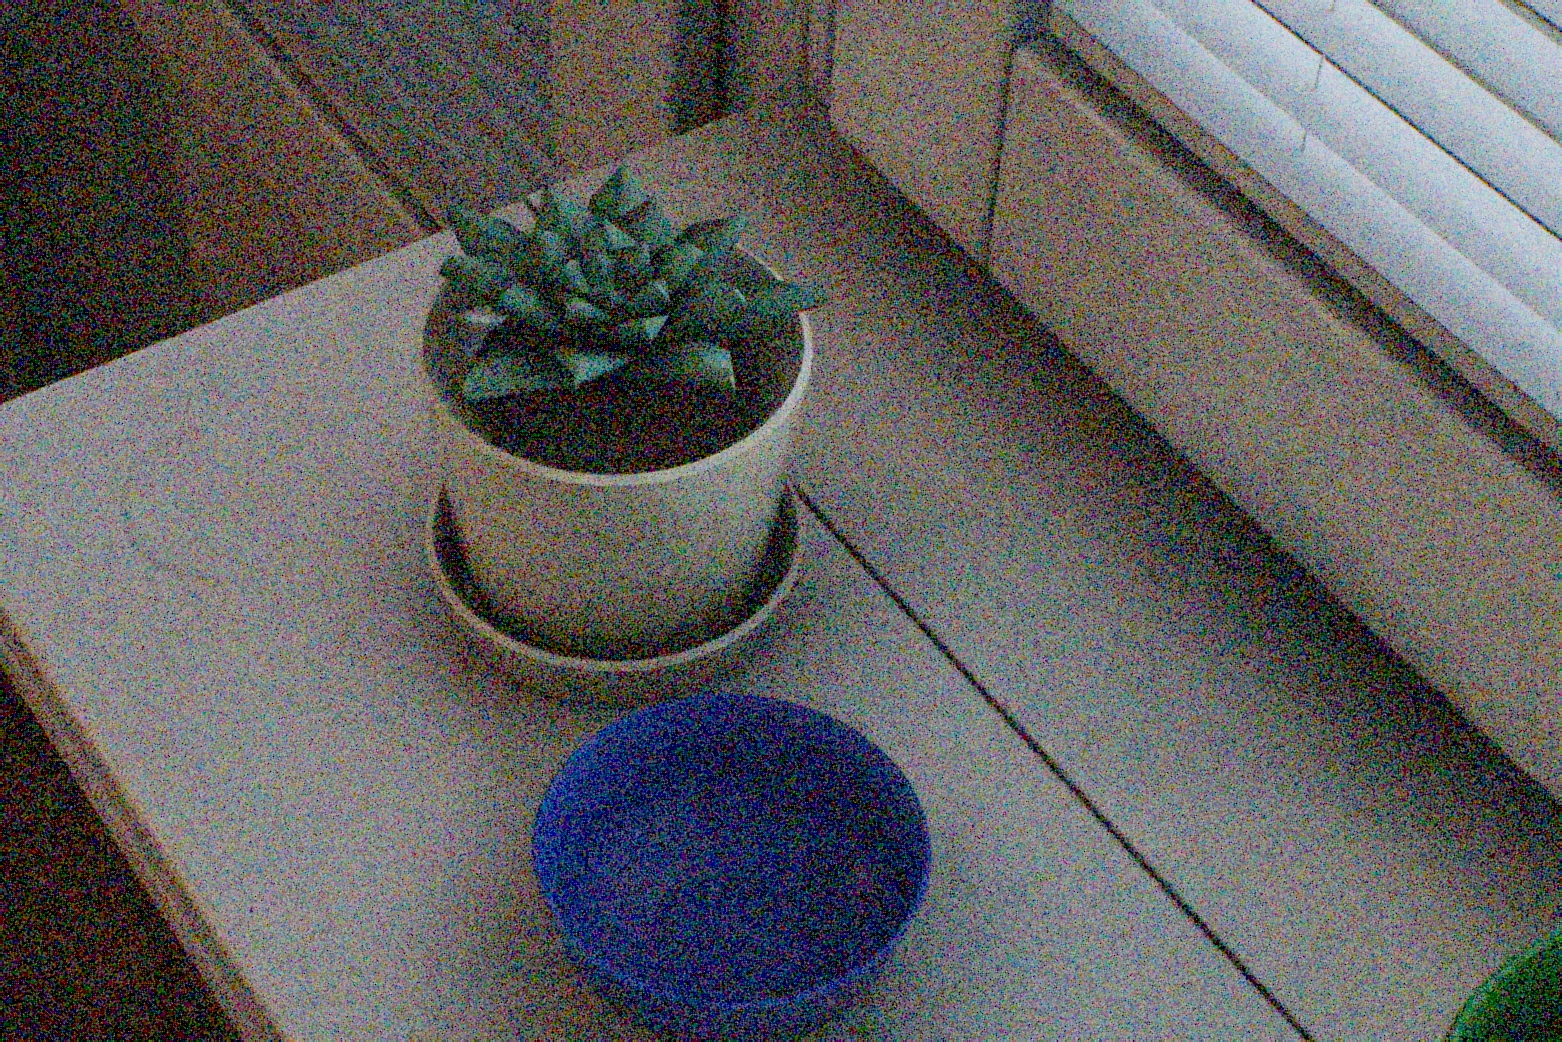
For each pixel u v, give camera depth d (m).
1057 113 0.756
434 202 1.182
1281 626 0.760
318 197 1.282
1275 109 0.716
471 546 0.727
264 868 0.708
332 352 0.830
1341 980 0.686
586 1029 0.676
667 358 0.690
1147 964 0.688
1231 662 0.751
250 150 1.338
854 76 0.838
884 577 0.772
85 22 1.605
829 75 0.895
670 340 0.707
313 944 0.693
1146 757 0.730
